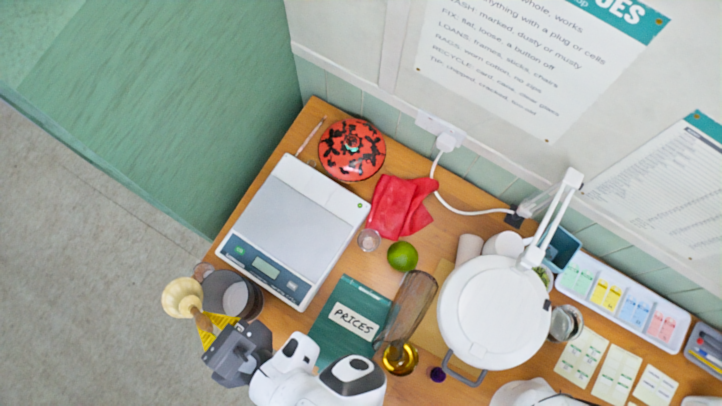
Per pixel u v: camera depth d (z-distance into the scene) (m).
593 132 0.845
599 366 1.178
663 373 1.172
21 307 2.082
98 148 0.729
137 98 0.755
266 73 1.144
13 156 2.258
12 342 2.042
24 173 2.237
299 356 0.786
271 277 1.169
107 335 2.059
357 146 1.202
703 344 1.171
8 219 2.181
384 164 1.304
